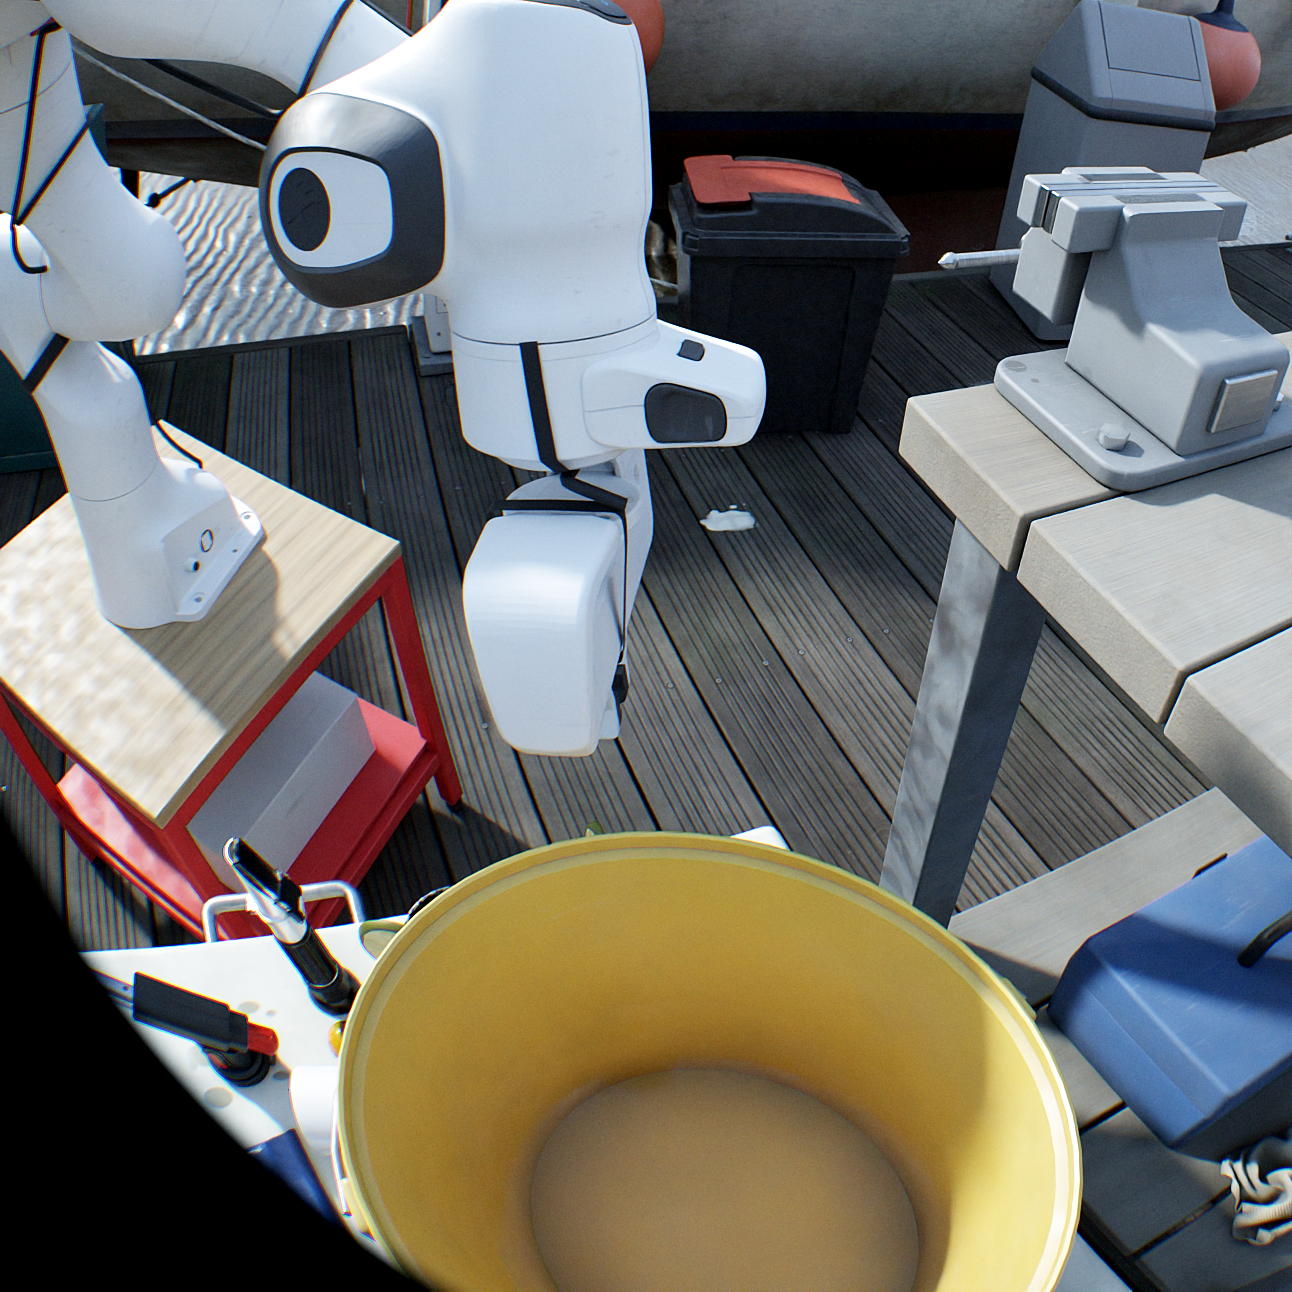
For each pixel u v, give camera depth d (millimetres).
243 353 1728
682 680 1375
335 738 848
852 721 1391
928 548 1794
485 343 340
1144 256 587
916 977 364
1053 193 576
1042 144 2583
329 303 340
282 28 404
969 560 602
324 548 825
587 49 332
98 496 587
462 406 357
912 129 3267
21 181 431
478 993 314
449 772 1014
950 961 352
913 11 2809
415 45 328
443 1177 243
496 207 327
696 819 1162
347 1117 199
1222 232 643
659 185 3128
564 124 330
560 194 334
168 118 1946
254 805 711
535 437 348
